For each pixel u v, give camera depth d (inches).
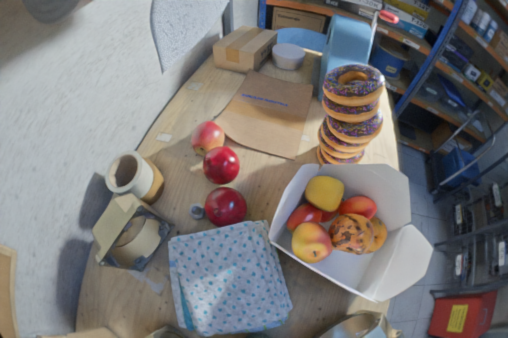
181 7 2.52
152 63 16.16
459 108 47.54
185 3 2.54
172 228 13.83
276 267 12.00
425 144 60.62
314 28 40.74
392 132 20.54
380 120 11.51
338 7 34.29
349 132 11.71
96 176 12.91
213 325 8.65
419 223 49.15
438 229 47.88
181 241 11.36
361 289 11.61
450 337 19.70
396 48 41.95
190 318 9.68
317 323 10.95
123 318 9.39
